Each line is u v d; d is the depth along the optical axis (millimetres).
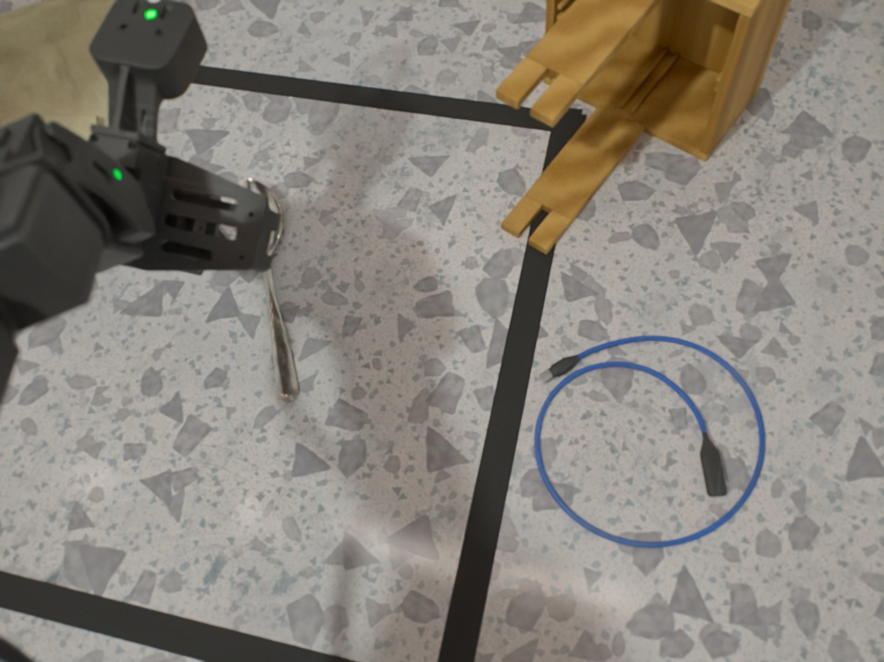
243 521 578
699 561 541
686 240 648
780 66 716
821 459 564
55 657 548
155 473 599
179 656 542
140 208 411
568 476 573
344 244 672
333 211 688
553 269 646
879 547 536
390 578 553
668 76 710
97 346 650
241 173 713
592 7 549
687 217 657
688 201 663
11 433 623
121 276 677
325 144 720
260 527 575
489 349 621
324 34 777
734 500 557
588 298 633
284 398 613
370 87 744
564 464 577
